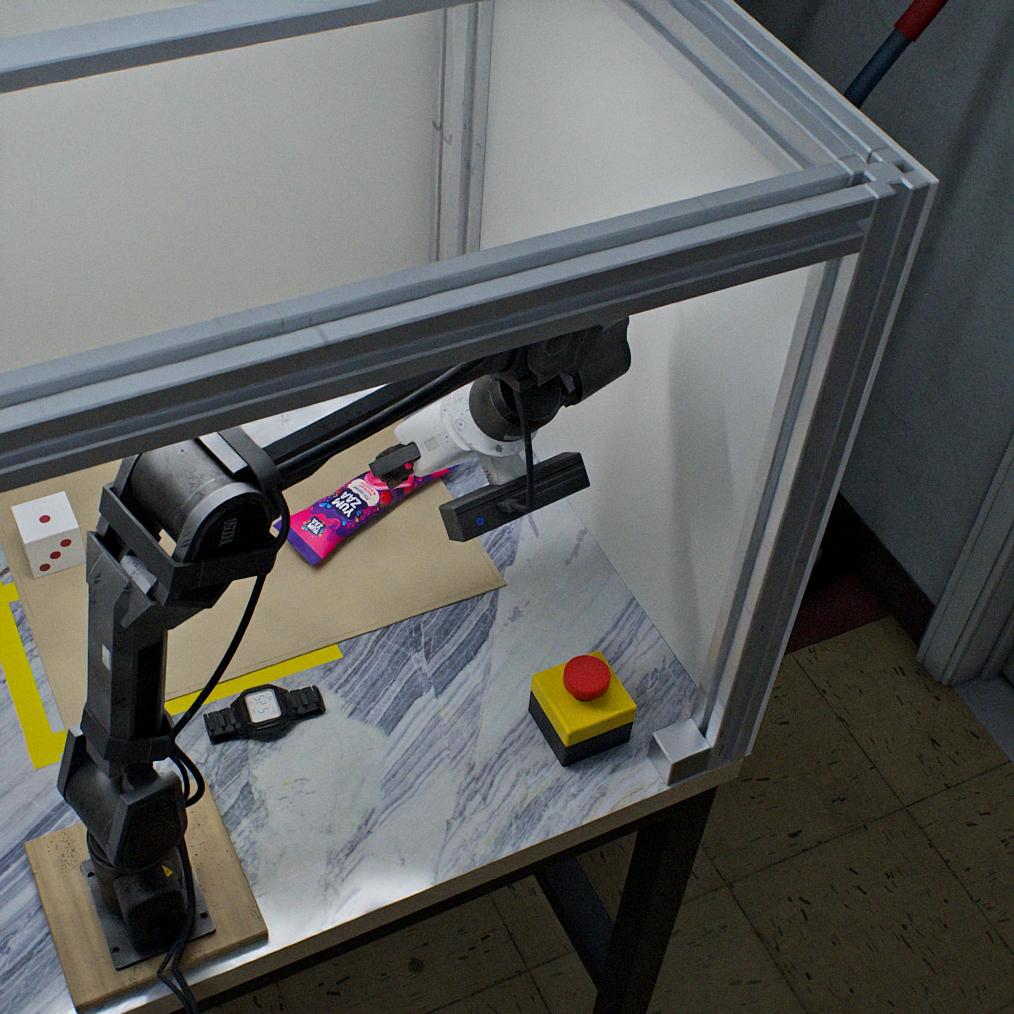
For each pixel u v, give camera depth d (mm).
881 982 1903
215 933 1124
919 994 1894
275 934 1139
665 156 1102
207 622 1342
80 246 1319
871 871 2015
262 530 901
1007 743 2177
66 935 1114
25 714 1264
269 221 1397
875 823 2068
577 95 1202
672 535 1283
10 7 1136
